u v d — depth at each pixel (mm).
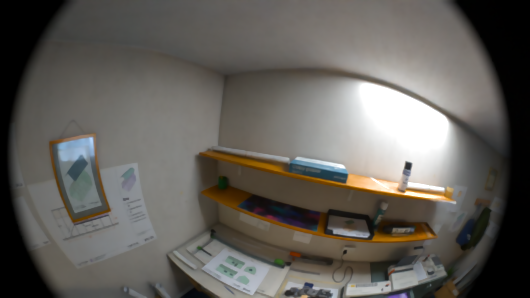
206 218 1188
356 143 721
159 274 594
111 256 253
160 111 655
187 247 873
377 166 664
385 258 577
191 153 952
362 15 147
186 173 935
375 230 558
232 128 1110
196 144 981
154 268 572
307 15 268
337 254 828
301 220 775
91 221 212
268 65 837
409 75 291
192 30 372
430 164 393
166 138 739
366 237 509
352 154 742
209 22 337
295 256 907
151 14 149
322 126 809
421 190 378
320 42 439
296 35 430
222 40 510
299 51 579
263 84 939
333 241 844
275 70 880
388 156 616
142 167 605
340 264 760
